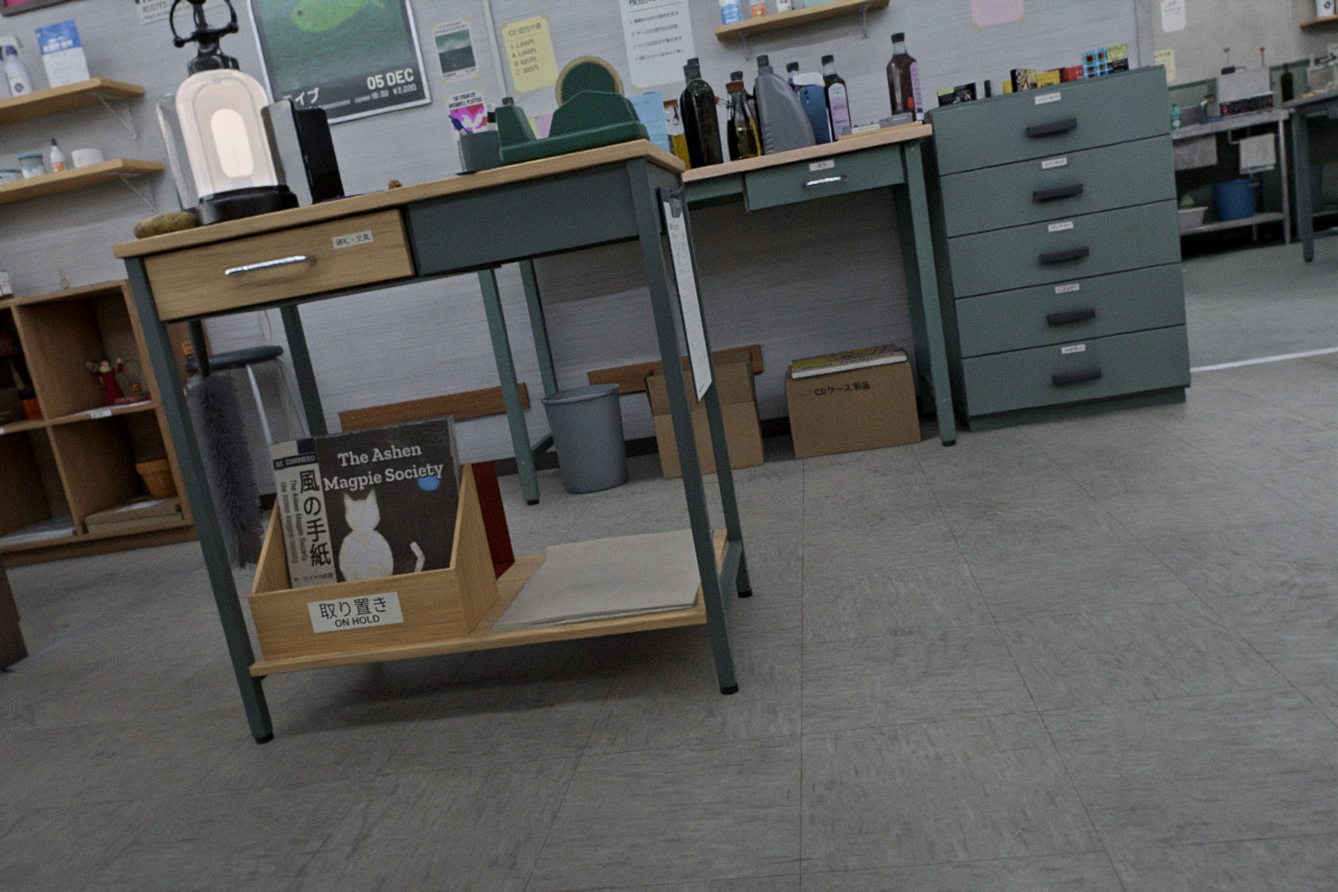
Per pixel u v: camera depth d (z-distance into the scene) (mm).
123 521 3379
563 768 1384
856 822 1140
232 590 1607
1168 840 1015
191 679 2015
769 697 1486
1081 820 1072
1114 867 990
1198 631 1452
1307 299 4261
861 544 2107
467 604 1597
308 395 1948
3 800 1605
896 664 1519
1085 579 1713
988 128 2734
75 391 3467
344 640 1610
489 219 1428
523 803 1311
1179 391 2847
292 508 1714
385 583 1580
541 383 3468
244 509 1729
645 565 1762
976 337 2850
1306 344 3335
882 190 3193
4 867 1387
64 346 3447
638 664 1692
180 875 1285
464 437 3545
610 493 2985
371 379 3546
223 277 1496
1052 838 1051
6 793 1629
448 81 3299
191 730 1753
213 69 1465
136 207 3529
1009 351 2855
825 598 1839
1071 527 1982
